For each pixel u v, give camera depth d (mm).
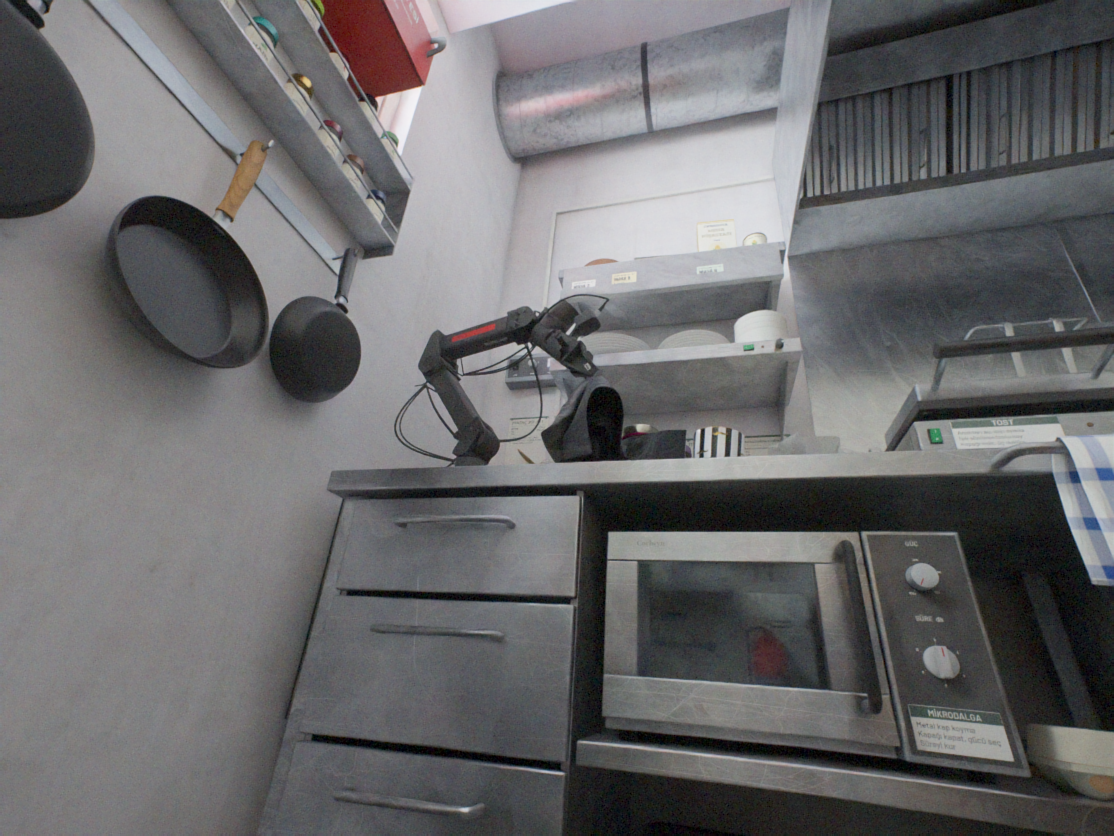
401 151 1394
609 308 1732
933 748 641
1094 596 1045
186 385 772
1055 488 734
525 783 688
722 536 810
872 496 811
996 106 1536
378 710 777
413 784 721
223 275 831
